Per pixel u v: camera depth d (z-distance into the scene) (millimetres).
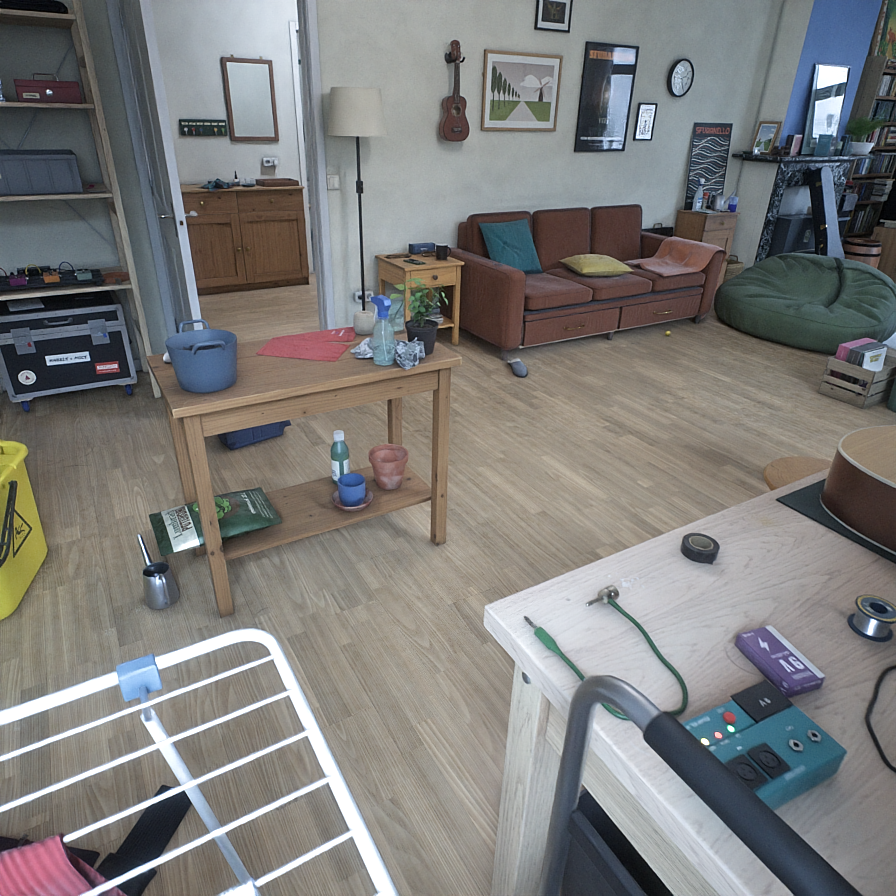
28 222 3352
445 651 1952
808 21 5198
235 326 4767
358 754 1634
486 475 2904
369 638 1992
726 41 5199
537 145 4710
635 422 3447
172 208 2839
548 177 4875
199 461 1793
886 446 1065
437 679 1855
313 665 1890
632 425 3412
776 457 3129
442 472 2280
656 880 1186
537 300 4093
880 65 5934
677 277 4703
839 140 6021
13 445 2162
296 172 5871
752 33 5302
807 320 4472
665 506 2710
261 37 5287
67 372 3325
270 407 1841
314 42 3669
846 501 1034
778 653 769
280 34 5347
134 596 2135
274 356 2040
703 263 4815
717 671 768
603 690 568
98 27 3167
